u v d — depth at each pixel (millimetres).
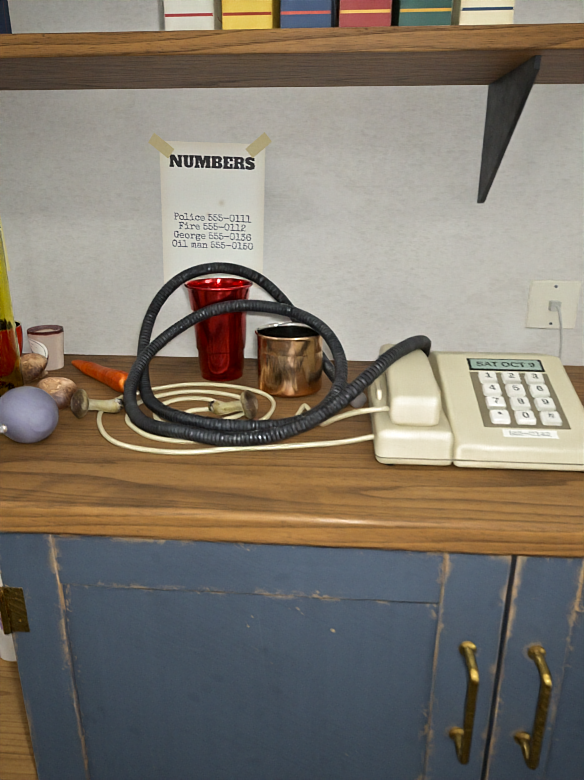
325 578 536
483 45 583
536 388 628
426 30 583
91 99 851
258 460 604
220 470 584
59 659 591
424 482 561
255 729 608
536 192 844
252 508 517
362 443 643
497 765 590
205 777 635
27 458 609
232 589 547
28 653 592
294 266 904
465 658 536
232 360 829
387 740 599
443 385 652
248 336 945
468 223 865
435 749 590
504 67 676
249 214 884
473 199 854
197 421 658
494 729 576
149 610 570
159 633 578
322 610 554
